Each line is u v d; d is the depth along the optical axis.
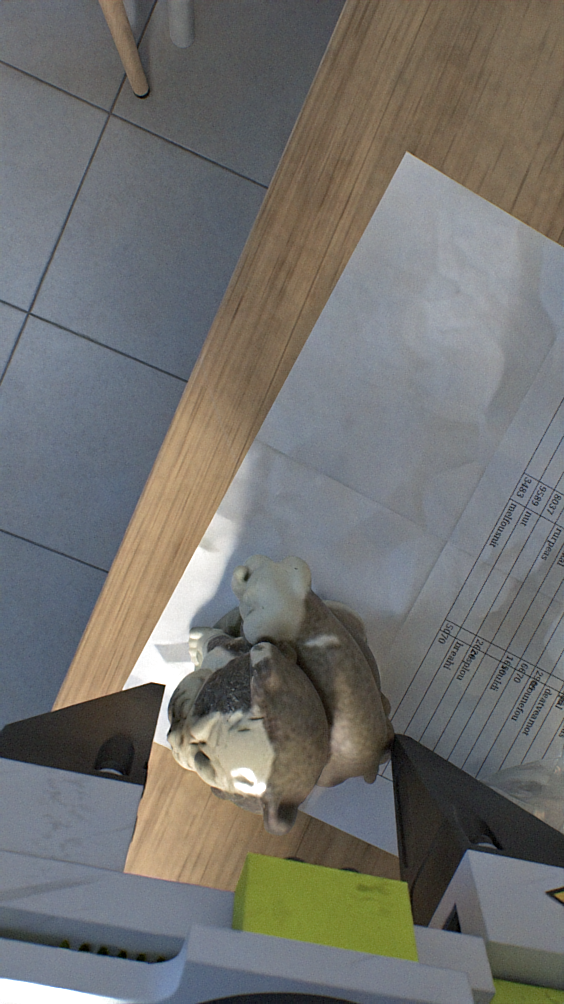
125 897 0.130
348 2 0.251
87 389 1.124
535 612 0.273
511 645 0.273
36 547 1.133
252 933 0.119
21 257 1.100
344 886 0.131
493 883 0.154
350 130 0.254
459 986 0.120
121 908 0.128
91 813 0.144
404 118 0.255
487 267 0.261
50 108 1.090
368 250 0.257
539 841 0.176
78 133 1.096
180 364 1.135
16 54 1.079
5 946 0.119
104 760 0.169
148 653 0.259
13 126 1.086
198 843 0.266
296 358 0.257
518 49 0.257
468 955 0.137
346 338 0.258
